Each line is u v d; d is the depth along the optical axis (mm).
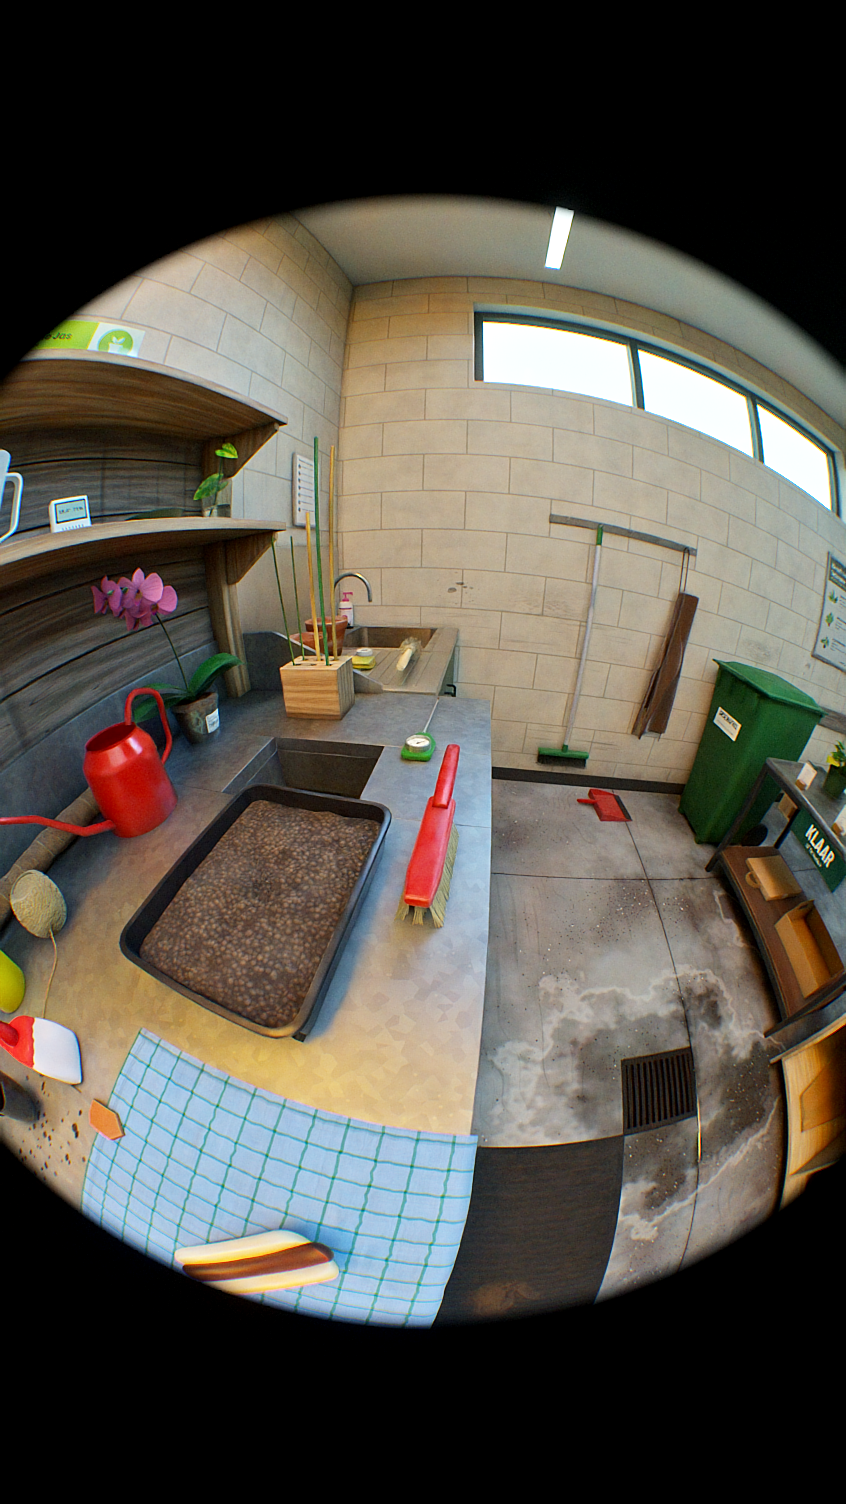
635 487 1164
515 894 1428
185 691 625
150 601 404
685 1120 488
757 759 1230
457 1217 96
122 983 235
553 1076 762
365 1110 186
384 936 343
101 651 466
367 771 719
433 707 802
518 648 1722
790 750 1158
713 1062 643
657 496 1158
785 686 1116
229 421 442
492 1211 356
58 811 387
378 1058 230
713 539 1189
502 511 1367
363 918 361
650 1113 563
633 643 1595
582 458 1144
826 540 872
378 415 1142
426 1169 139
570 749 1979
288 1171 122
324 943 294
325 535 1392
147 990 240
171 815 479
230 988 240
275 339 494
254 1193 92
